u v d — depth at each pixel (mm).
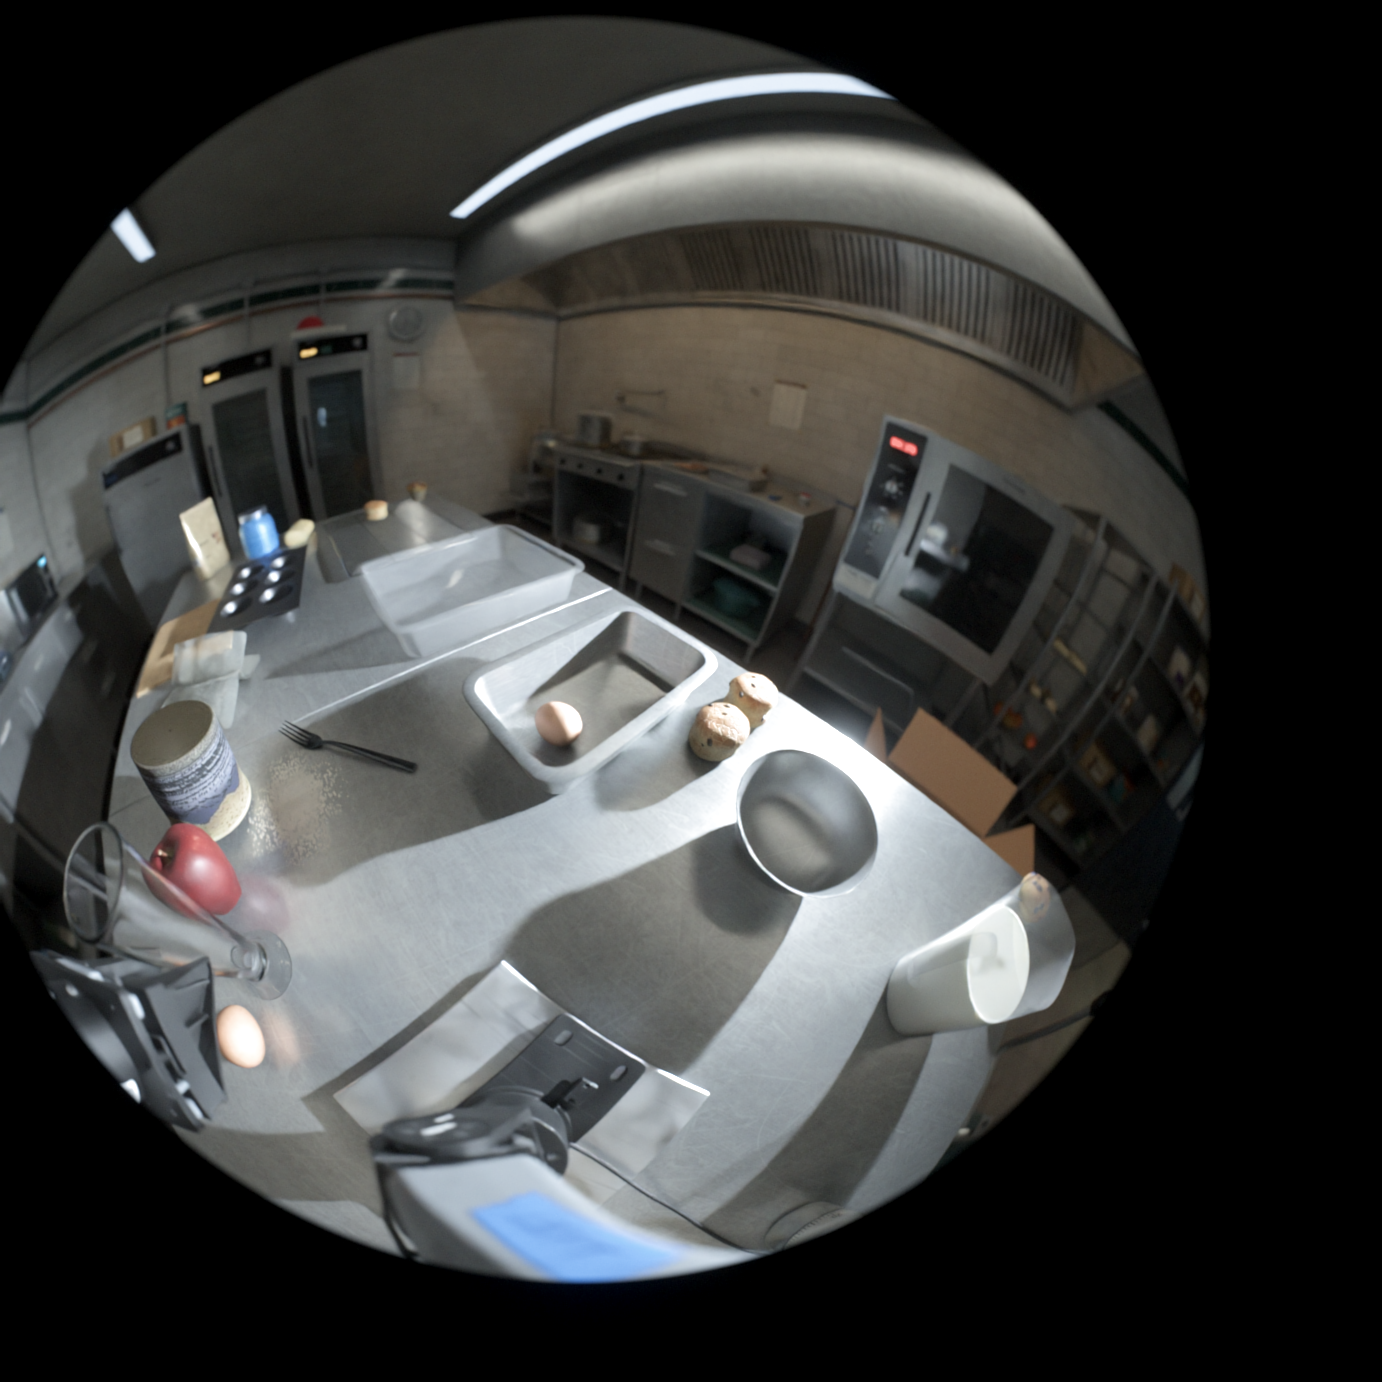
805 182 365
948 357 836
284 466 1465
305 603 566
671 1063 147
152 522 991
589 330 2456
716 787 348
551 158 713
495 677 377
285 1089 71
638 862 284
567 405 3039
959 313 588
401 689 425
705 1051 152
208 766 207
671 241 1326
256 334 1223
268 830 252
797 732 410
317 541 802
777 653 2072
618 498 3042
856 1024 140
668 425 2396
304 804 284
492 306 2145
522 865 276
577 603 611
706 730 357
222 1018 83
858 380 1309
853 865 231
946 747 912
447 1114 71
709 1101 116
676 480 1801
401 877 252
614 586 2558
